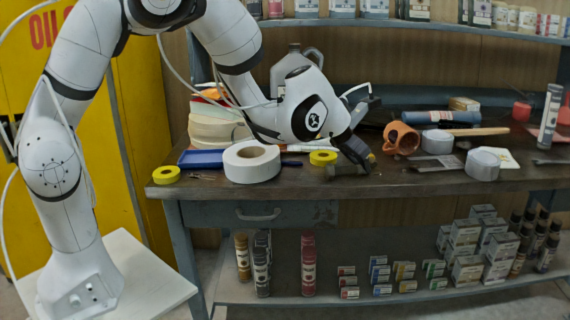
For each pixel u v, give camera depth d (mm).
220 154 1106
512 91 1504
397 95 1552
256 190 923
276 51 1538
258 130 821
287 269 1559
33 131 490
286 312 1573
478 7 1158
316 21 1207
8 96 1147
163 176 947
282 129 765
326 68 1560
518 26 1267
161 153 1568
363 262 1575
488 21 1177
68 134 491
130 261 783
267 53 1543
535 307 1391
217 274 1572
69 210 558
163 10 511
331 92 806
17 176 1301
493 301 1484
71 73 507
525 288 1518
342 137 868
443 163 993
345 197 921
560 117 1302
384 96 1557
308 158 1067
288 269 1559
